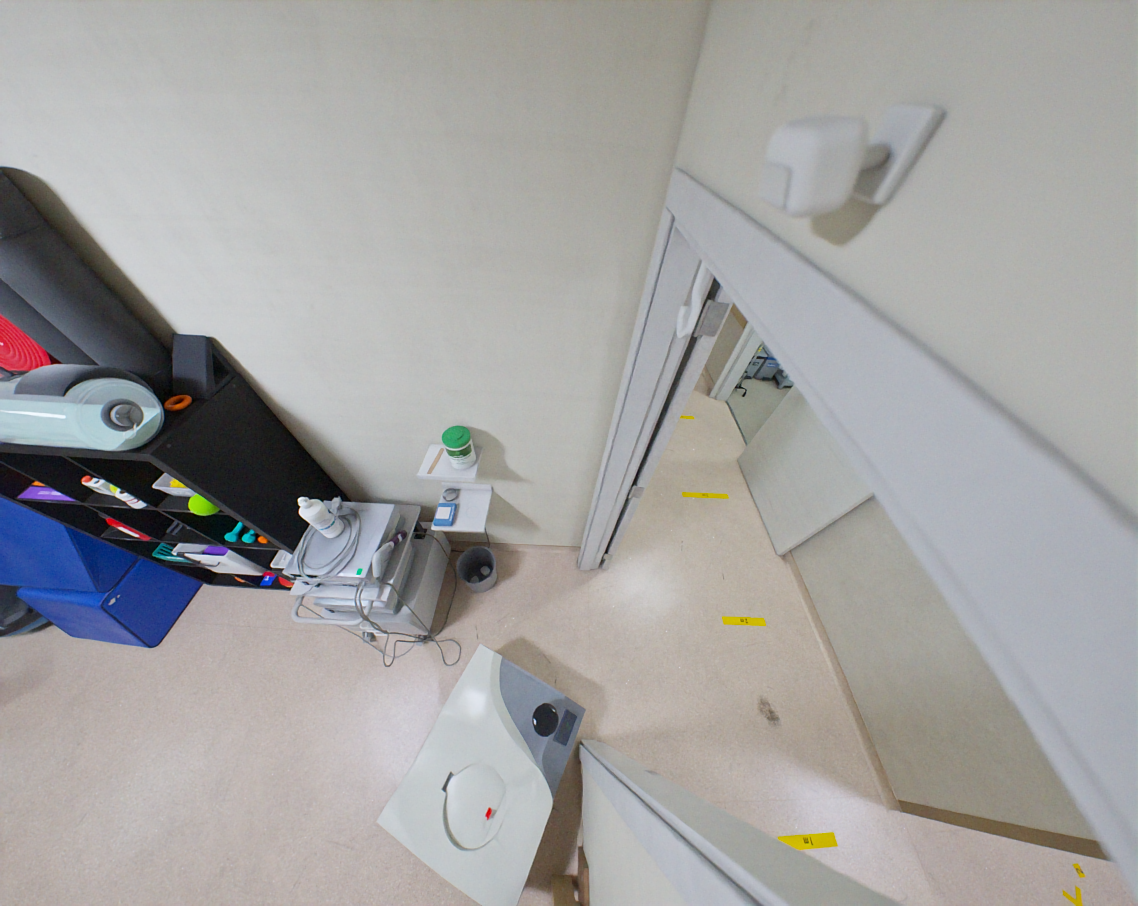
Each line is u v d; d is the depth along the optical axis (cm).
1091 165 11.8
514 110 60.8
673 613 207.9
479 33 53.1
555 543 222.1
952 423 15.9
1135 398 10.8
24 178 66.6
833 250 25.2
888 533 164.4
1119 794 9.7
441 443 140.5
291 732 155.8
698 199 49.8
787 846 38.7
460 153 66.0
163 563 160.4
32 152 63.1
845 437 23.5
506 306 92.1
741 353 314.1
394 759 152.9
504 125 62.5
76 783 134.4
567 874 132.4
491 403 121.7
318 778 145.8
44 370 72.8
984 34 15.2
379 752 154.1
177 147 64.1
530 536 213.9
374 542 132.8
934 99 17.8
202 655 173.1
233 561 145.0
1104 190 11.5
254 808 137.0
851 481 181.3
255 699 162.9
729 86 43.2
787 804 150.9
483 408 123.7
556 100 59.7
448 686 174.3
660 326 81.2
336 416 128.3
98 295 80.1
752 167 37.1
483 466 153.3
